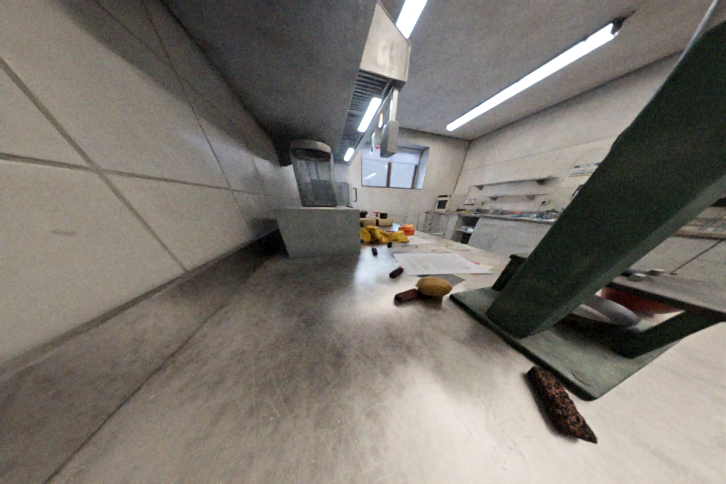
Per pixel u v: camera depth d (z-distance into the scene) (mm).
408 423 102
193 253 193
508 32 1084
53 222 97
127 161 140
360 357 145
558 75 1428
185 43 231
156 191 160
